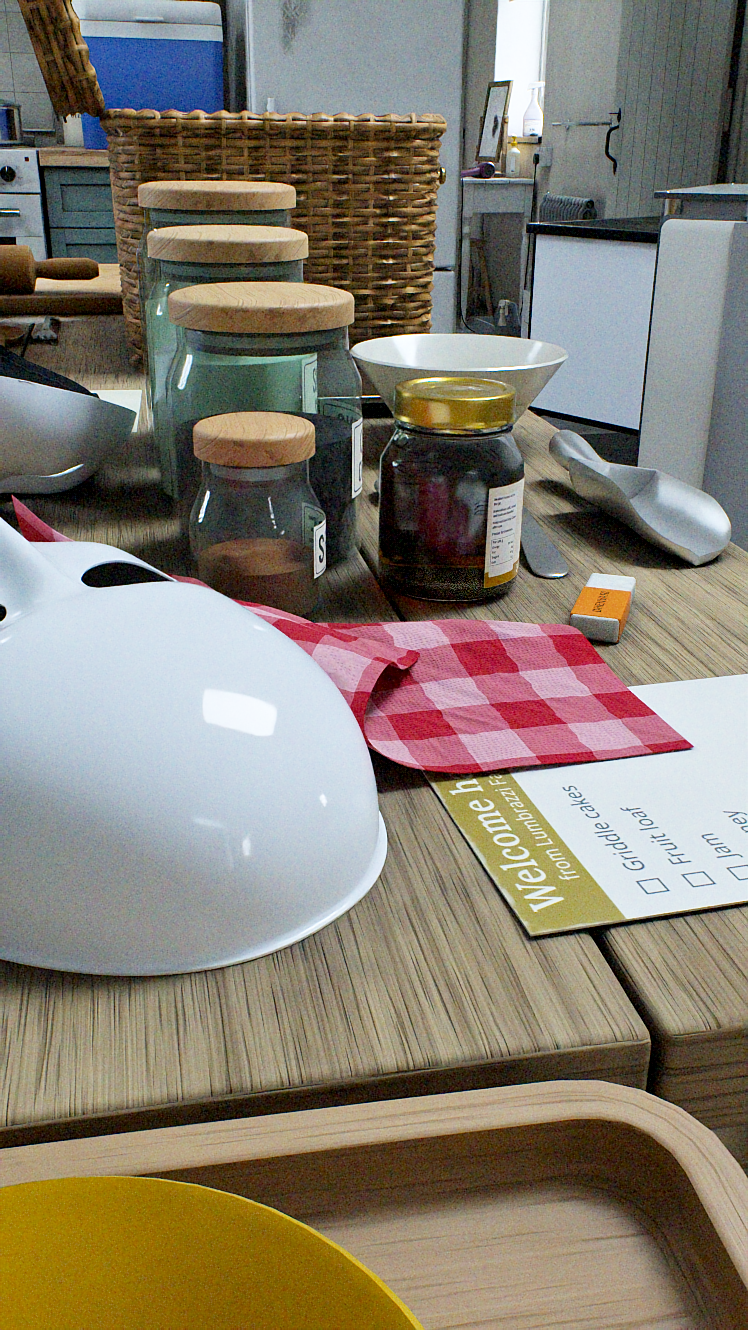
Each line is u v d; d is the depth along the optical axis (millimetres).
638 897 360
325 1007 316
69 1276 199
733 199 1919
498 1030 309
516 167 6477
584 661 509
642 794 419
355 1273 187
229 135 1059
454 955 337
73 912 324
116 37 3072
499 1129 267
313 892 344
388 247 1128
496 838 391
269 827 332
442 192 3296
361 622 567
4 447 666
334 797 349
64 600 378
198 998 319
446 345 939
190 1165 256
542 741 449
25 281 1489
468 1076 300
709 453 1976
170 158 1060
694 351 1942
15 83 3561
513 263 6889
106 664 345
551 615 578
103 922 324
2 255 1477
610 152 5029
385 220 1112
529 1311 243
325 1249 191
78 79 1029
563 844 388
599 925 348
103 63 3088
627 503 657
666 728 463
